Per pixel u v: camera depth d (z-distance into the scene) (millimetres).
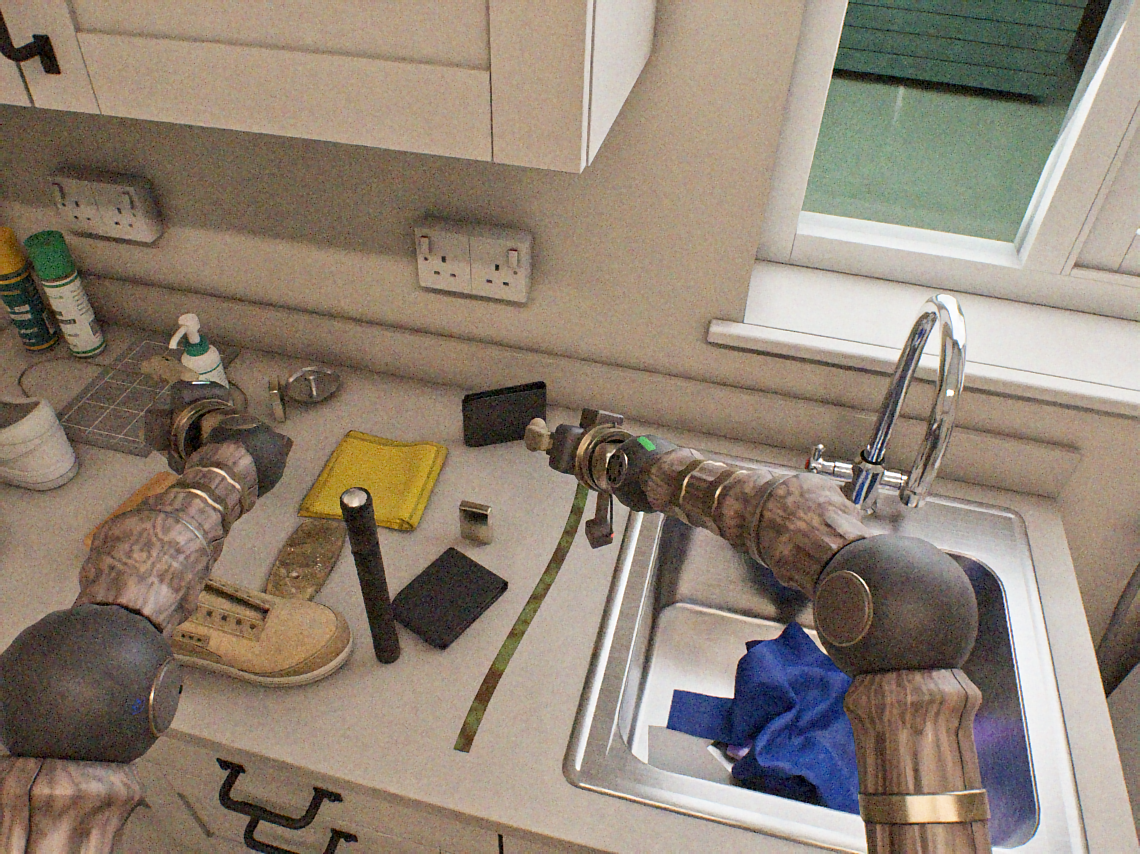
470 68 595
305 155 1051
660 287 1049
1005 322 1069
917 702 435
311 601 930
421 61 604
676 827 754
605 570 976
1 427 1084
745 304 1034
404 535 1007
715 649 1129
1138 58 885
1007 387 984
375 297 1175
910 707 437
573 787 780
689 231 989
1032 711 845
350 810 887
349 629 870
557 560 984
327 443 1124
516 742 812
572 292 1087
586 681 862
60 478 1042
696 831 751
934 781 427
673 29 845
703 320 1064
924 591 450
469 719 829
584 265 1056
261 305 1226
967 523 1042
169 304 1257
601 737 816
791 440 1128
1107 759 808
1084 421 1018
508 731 821
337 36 607
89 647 416
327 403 1186
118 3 631
